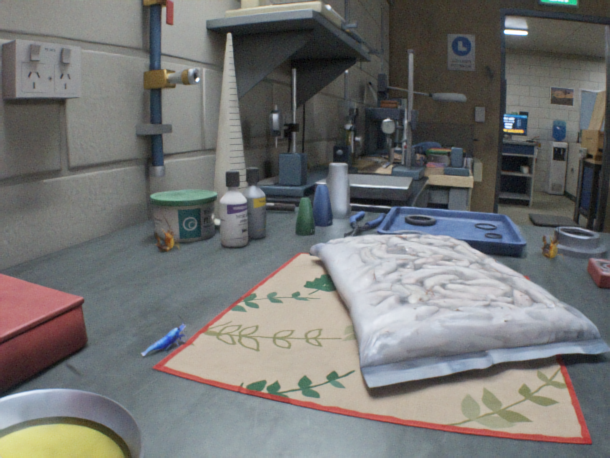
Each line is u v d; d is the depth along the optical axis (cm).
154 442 21.0
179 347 31.3
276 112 106.4
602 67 663.8
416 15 322.9
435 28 320.3
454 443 21.0
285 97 139.8
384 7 308.1
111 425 20.3
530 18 501.1
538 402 23.6
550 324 28.8
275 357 30.3
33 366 25.8
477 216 72.8
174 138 86.4
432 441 21.3
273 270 49.1
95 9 61.0
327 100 184.9
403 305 30.9
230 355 30.4
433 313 29.6
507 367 28.0
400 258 41.1
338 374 28.1
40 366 26.4
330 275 47.3
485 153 329.5
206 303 39.7
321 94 176.5
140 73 74.0
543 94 717.9
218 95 100.6
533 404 23.5
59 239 60.6
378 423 23.1
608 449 18.6
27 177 54.1
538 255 54.5
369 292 34.9
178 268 49.3
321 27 92.1
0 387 23.1
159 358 29.7
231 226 56.9
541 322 28.9
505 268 38.6
